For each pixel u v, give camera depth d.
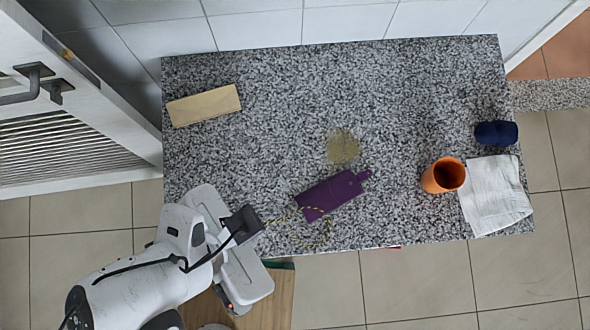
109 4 0.759
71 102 0.827
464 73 0.989
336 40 0.992
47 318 1.595
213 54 0.994
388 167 0.946
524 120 1.752
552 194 1.694
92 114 0.909
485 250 1.653
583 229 1.668
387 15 0.894
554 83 1.784
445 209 0.930
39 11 0.750
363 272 1.636
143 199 1.683
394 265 1.641
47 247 1.646
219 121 0.964
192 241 0.526
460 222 0.925
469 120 0.968
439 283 1.628
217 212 0.638
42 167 1.289
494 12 0.907
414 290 1.623
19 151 1.132
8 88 0.719
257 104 0.972
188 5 0.793
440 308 1.611
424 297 1.618
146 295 0.470
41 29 0.603
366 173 0.925
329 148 0.953
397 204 0.931
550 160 1.720
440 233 0.920
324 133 0.960
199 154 0.950
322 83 0.982
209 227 0.615
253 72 0.986
